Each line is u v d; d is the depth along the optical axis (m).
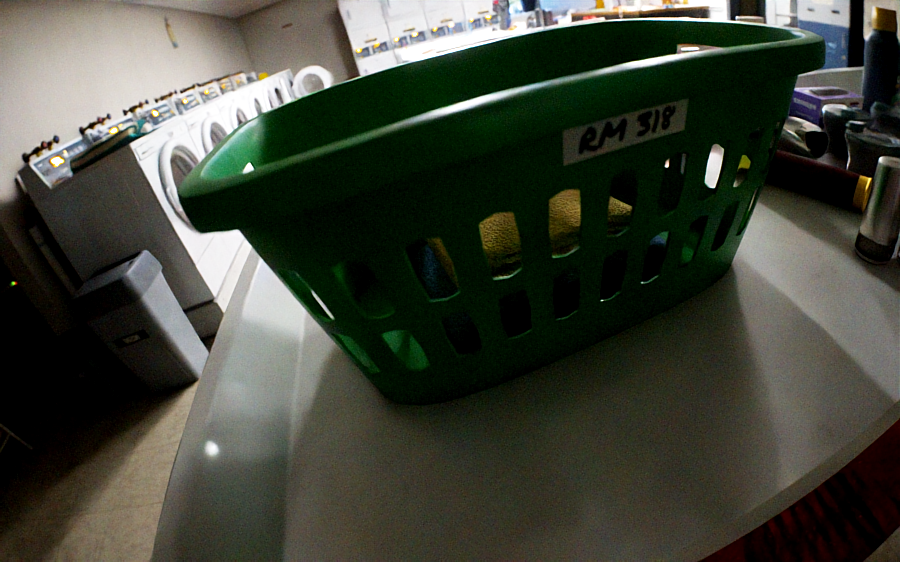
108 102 2.602
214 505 0.278
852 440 0.240
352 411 0.412
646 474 0.285
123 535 1.178
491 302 0.315
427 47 4.465
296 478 0.357
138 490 1.350
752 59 0.221
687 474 0.274
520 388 0.386
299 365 0.490
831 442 0.246
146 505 1.285
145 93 3.204
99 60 2.502
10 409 2.052
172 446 1.521
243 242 2.654
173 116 3.013
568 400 0.361
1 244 1.514
